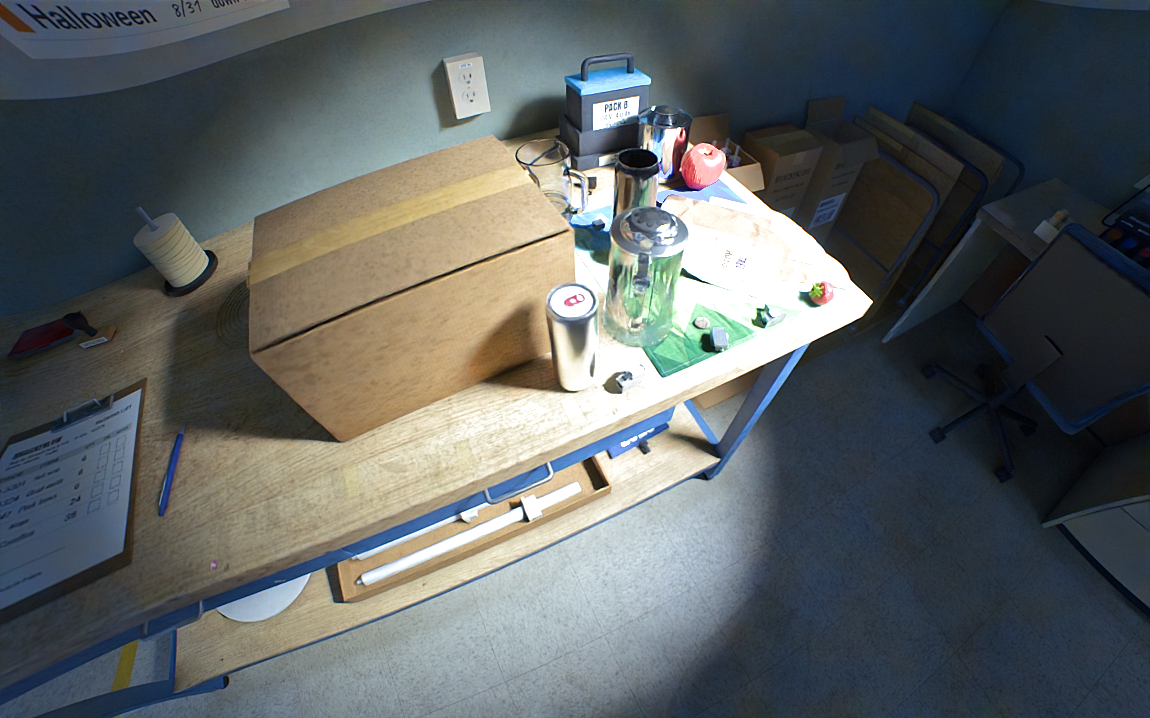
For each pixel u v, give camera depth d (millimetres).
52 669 443
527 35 781
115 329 611
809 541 1263
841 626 1110
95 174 565
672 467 1210
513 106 889
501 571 1218
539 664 1071
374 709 975
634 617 1147
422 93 780
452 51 743
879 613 1123
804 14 980
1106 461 1286
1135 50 1026
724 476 1395
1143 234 891
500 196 468
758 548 1256
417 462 491
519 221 441
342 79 687
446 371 506
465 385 545
